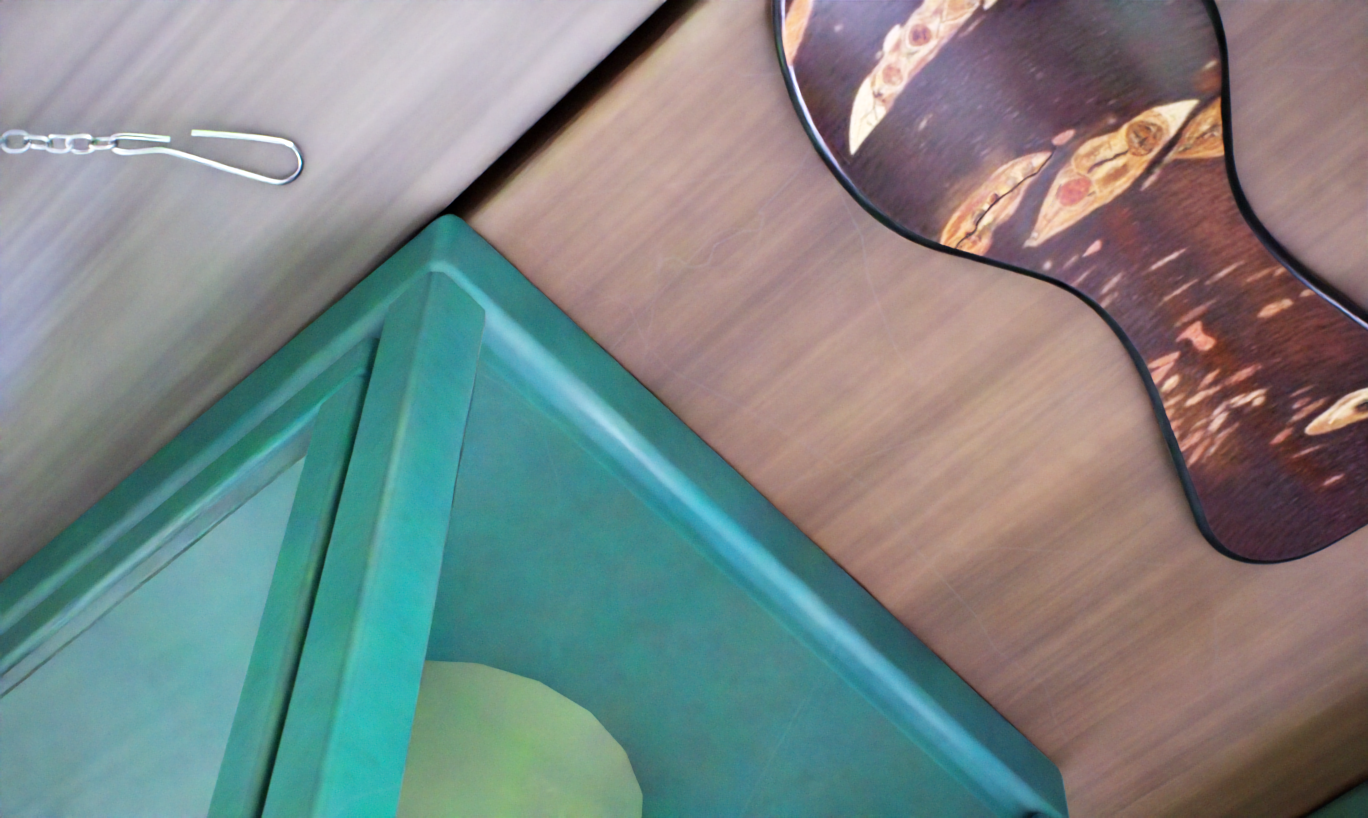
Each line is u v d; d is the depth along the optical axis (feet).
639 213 0.740
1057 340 0.766
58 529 0.828
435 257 0.714
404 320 0.691
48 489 0.816
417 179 0.734
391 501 0.606
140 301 0.766
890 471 0.802
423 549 0.604
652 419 0.766
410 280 0.716
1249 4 0.690
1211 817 0.904
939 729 0.824
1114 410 0.784
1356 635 0.843
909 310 0.760
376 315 0.722
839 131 0.697
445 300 0.696
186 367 0.782
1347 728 0.872
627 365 0.777
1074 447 0.794
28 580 0.811
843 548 0.824
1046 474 0.801
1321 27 0.694
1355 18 0.692
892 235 0.743
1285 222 0.736
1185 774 0.890
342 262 0.754
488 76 0.711
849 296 0.758
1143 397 0.780
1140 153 0.715
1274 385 0.769
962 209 0.720
